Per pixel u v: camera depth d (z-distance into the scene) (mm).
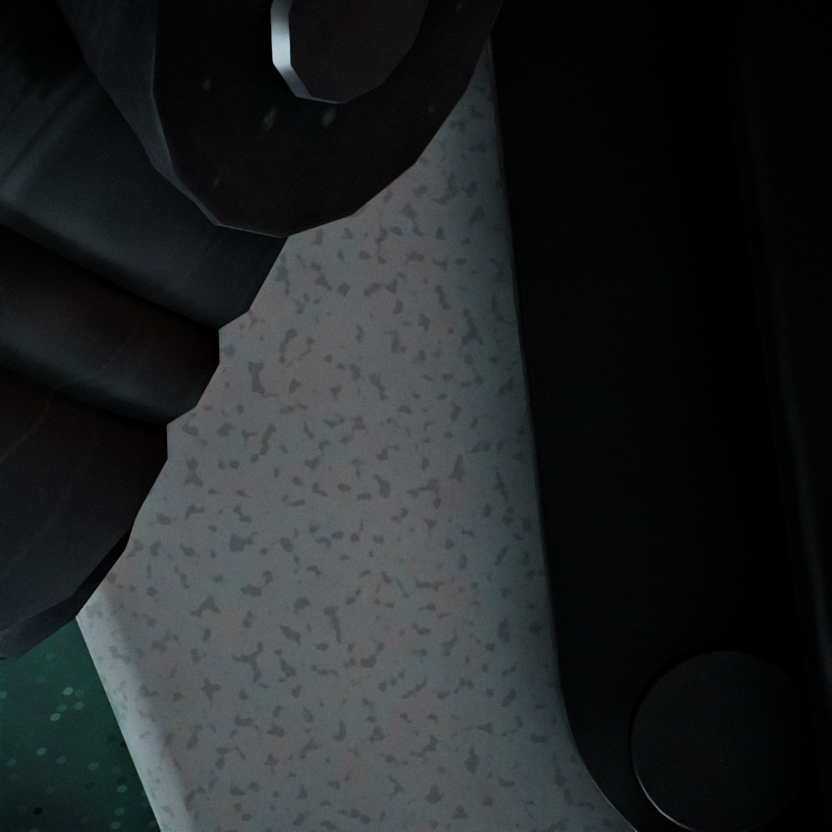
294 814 200
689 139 192
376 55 60
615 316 192
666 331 193
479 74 198
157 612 197
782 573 195
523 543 201
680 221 192
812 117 180
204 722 198
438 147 198
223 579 198
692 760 194
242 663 198
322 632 199
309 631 199
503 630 201
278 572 198
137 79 55
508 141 190
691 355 193
